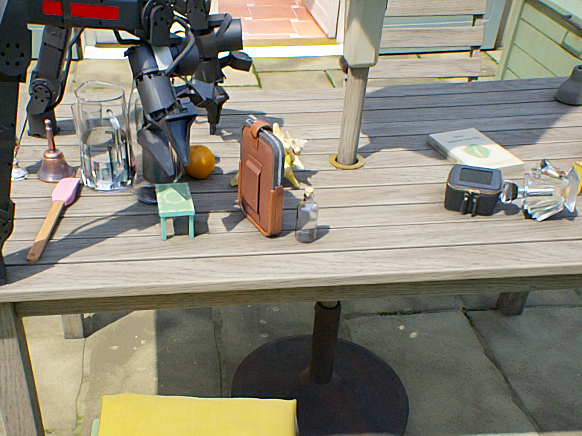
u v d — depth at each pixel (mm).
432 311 2340
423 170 1523
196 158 1433
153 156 1216
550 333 2258
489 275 1243
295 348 2087
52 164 1438
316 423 1848
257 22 4844
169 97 1164
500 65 3691
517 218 1370
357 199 1420
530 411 1989
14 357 1287
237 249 1264
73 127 1667
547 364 2143
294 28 4758
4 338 1259
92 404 1968
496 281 1330
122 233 1302
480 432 1919
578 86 1788
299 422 1851
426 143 1632
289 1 5253
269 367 2016
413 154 1585
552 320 2310
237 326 2250
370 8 1340
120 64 4143
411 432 1910
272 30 4714
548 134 1671
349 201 1413
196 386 2028
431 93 1873
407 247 1285
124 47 4370
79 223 1326
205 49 1486
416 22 4248
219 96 1508
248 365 2035
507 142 1637
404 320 2291
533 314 2333
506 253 1270
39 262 1220
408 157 1573
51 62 1514
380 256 1256
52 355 2126
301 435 1823
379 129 1691
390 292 1318
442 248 1280
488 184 1355
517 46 3569
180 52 1183
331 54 4358
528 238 1310
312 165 1537
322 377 1900
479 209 1366
